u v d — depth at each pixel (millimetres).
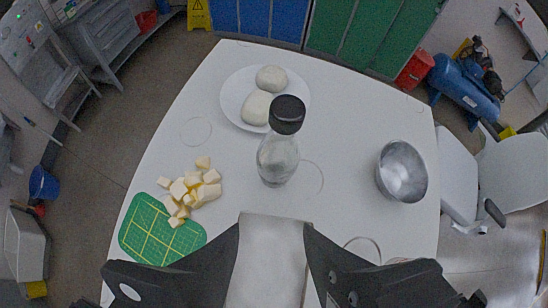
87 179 962
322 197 343
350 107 429
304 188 346
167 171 333
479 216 624
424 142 418
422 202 354
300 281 250
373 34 1103
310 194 343
